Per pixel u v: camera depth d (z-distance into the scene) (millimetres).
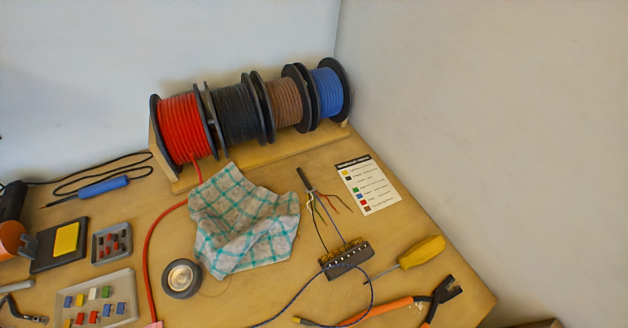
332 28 544
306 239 403
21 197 341
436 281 358
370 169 525
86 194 393
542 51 204
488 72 271
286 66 493
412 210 458
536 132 235
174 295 279
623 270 160
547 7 184
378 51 449
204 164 481
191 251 366
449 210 399
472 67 289
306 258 379
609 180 170
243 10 419
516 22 219
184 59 428
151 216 400
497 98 270
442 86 344
